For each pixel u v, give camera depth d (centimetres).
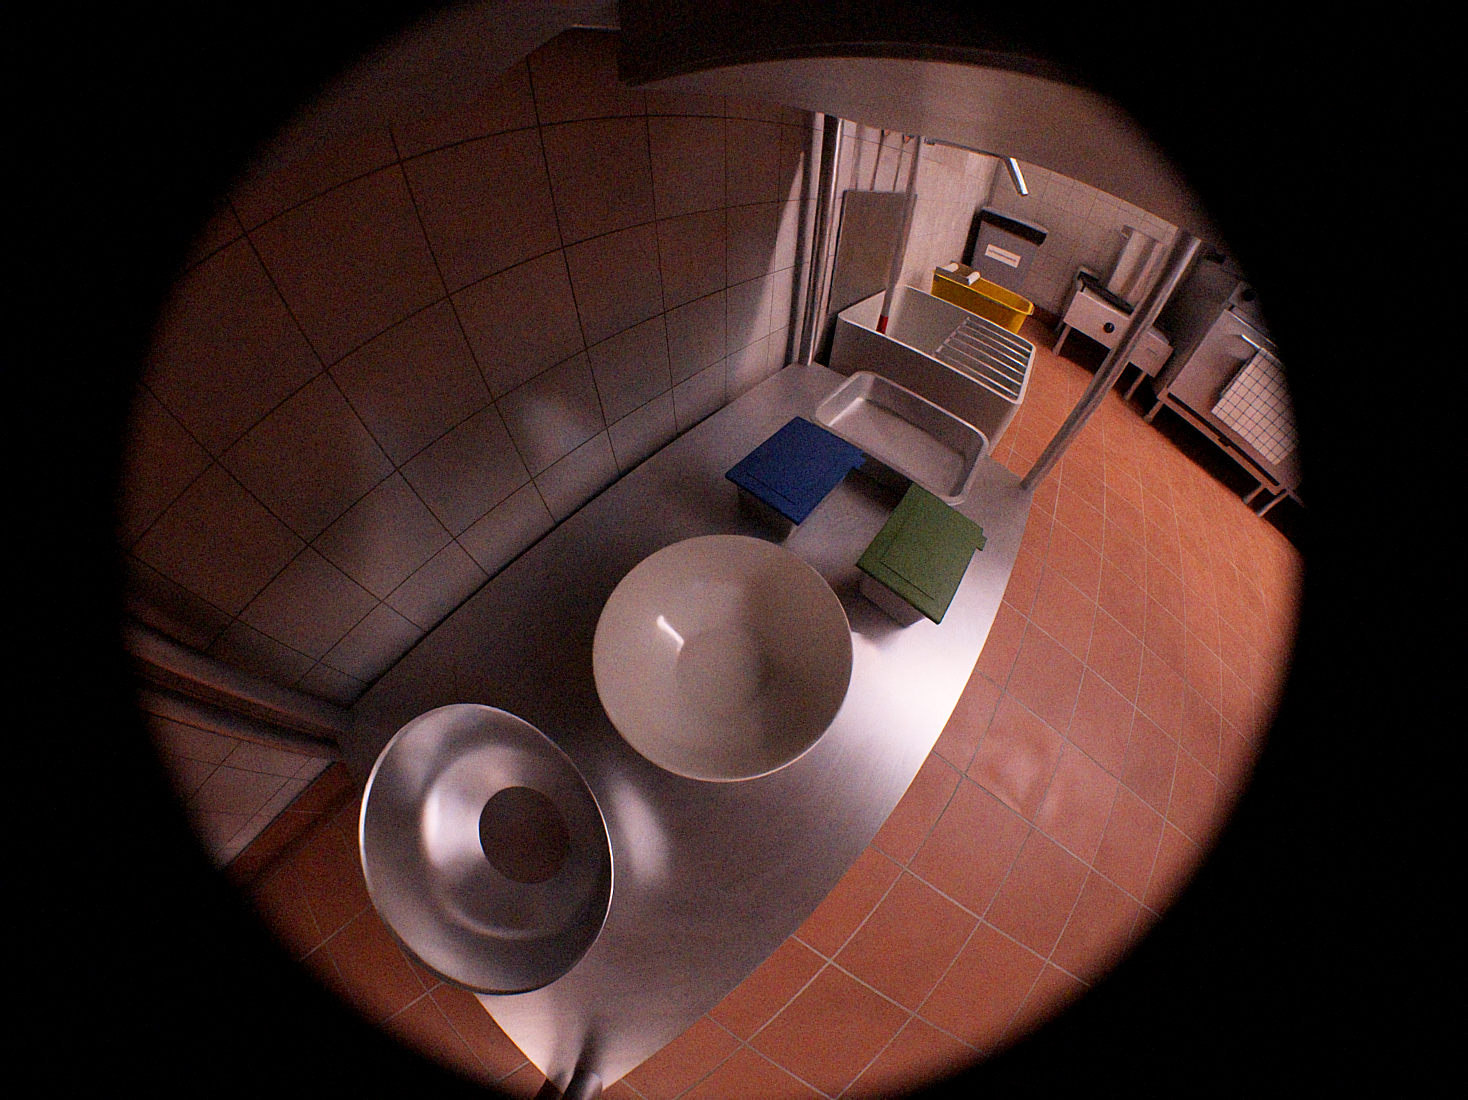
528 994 22.7
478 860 31.8
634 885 32.4
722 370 75.1
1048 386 126.5
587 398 54.6
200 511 18.6
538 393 47.5
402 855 26.1
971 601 51.5
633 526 61.8
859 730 42.4
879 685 45.6
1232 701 43.9
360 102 5.7
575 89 23.4
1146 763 43.9
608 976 25.3
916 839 46.9
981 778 51.1
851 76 11.9
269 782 33.5
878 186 71.4
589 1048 19.1
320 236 17.5
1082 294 116.4
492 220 28.7
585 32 18.9
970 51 6.1
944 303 105.9
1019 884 38.0
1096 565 74.4
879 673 46.5
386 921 18.7
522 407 46.8
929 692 44.3
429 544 46.0
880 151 62.5
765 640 49.0
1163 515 83.2
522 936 24.6
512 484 52.8
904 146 66.8
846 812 36.6
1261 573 63.4
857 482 66.0
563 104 24.1
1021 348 90.6
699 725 42.1
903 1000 29.8
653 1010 22.8
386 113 7.8
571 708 45.2
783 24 8.8
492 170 24.9
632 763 41.3
